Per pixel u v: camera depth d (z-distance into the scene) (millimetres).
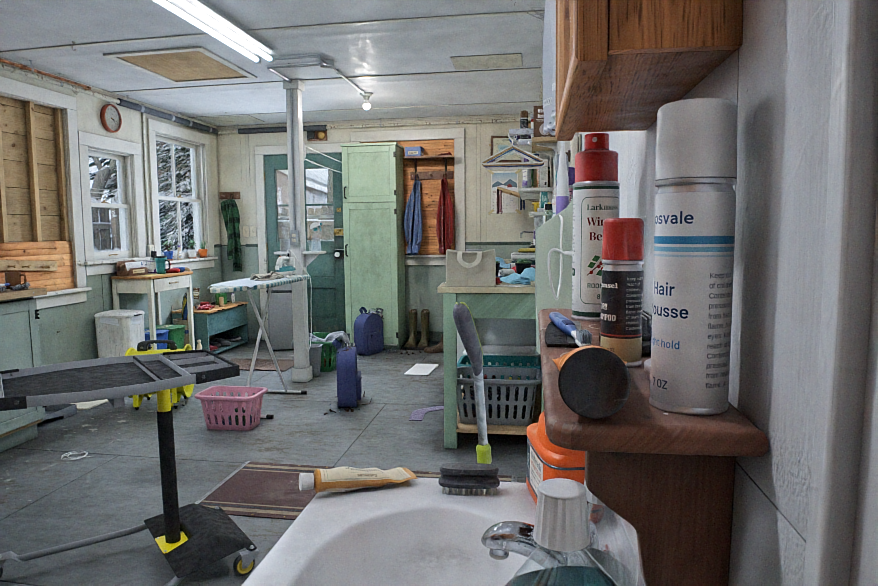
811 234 321
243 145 6861
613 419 403
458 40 3868
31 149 4330
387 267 6300
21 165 4286
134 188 5449
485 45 3978
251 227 6937
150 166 5661
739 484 430
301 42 3864
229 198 6931
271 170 6841
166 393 2164
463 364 3842
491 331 4554
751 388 409
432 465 3224
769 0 376
